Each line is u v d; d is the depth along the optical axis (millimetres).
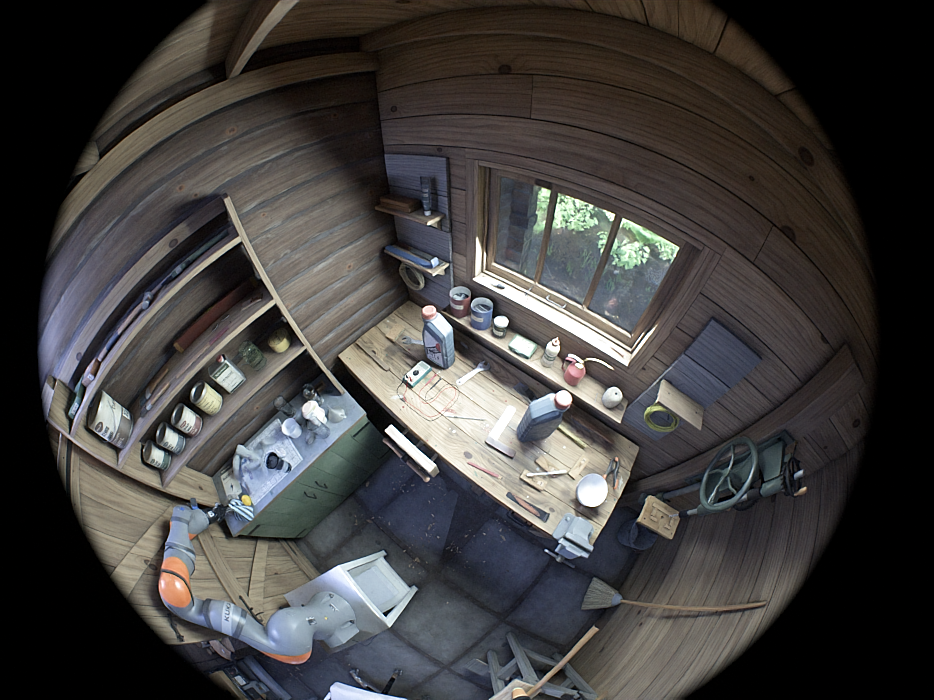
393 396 1255
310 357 1288
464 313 1241
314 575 1078
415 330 1533
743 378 479
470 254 1082
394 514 1570
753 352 410
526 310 1030
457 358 1400
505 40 361
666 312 620
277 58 338
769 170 166
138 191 233
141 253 346
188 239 501
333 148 784
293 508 1083
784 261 241
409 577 1254
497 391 1267
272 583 708
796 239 183
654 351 729
